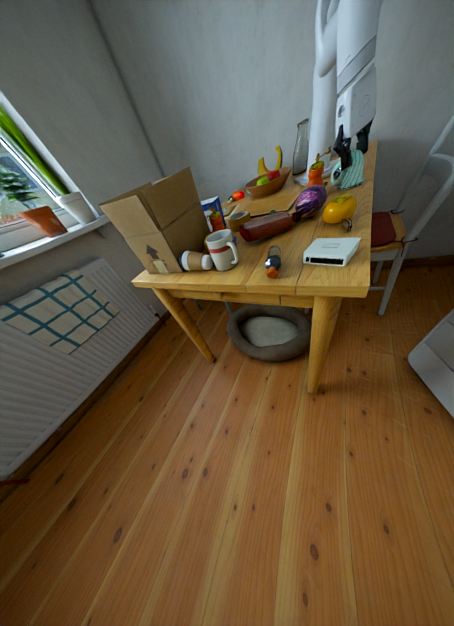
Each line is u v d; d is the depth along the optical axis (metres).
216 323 1.498
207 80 1.086
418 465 0.682
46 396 1.018
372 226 0.926
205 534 0.709
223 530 0.701
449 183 0.675
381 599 0.562
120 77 1.250
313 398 0.897
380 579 0.576
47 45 1.008
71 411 1.123
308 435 0.805
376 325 1.071
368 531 0.621
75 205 1.013
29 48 0.965
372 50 0.539
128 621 0.664
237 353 1.219
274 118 1.064
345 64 0.553
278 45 0.932
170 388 1.185
